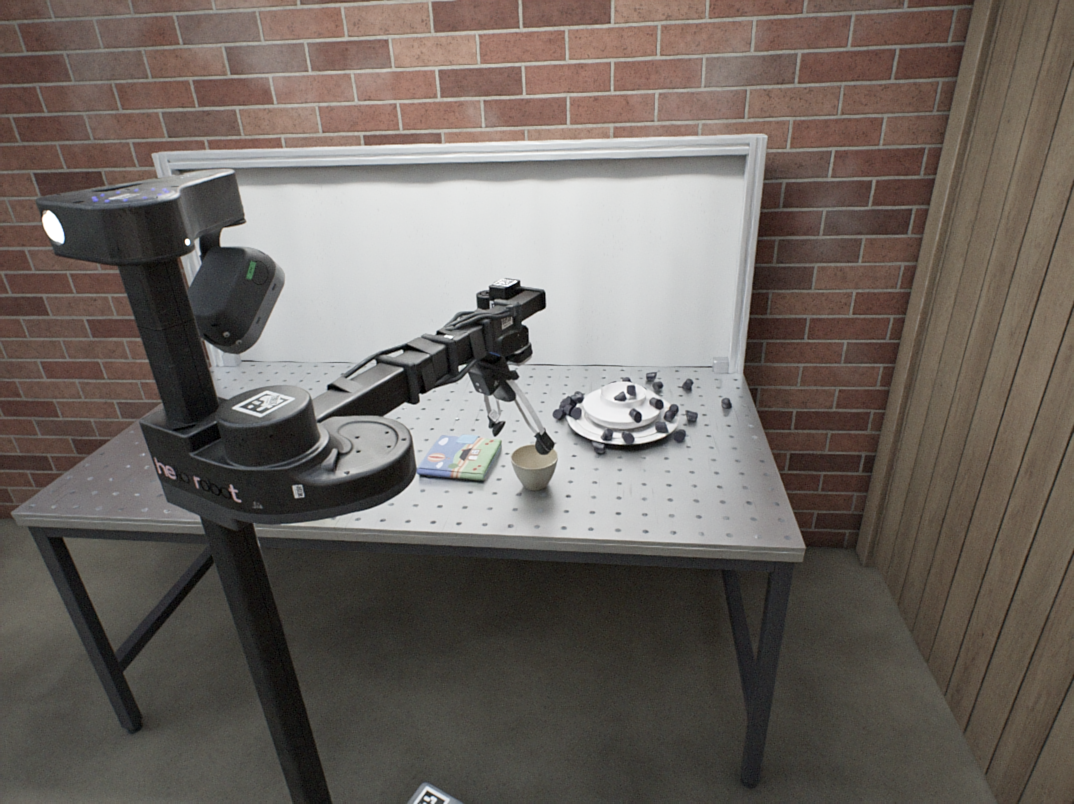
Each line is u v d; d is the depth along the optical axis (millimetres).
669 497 1356
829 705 1712
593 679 1812
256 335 749
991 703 1465
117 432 2353
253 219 1886
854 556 2211
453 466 1448
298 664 1899
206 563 1989
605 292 1863
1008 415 1411
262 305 750
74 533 1422
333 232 1878
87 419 2342
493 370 1186
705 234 1756
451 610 2063
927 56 1596
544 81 1707
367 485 630
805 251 1827
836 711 1696
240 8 1707
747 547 1216
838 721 1670
